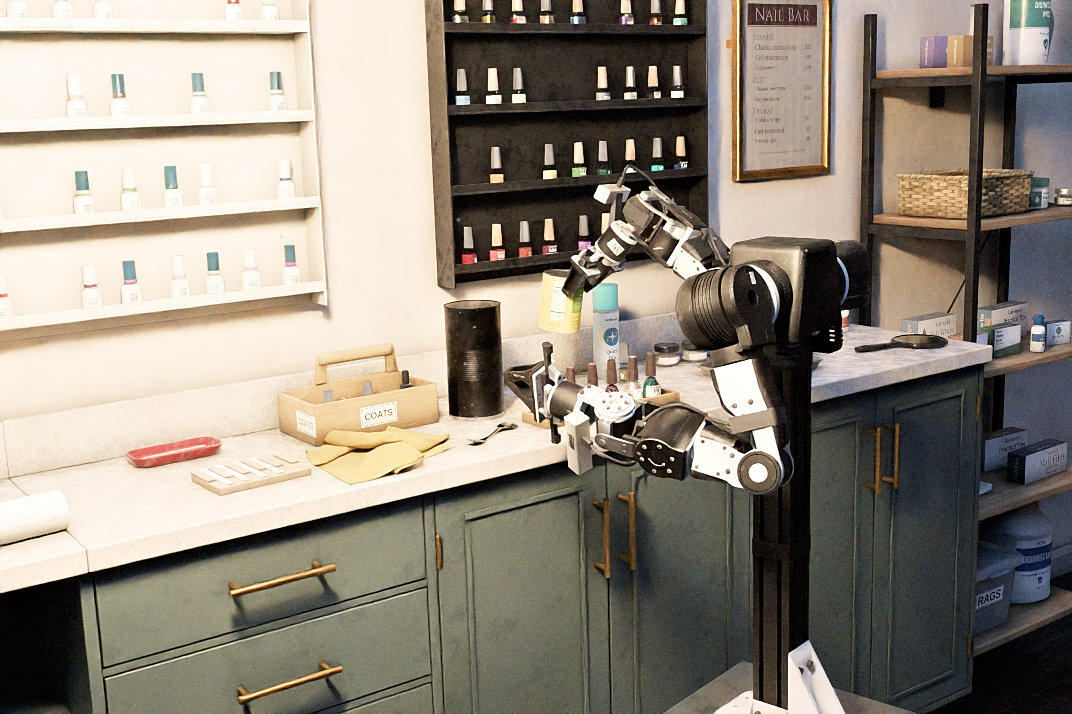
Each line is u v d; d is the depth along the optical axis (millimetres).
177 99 2035
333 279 2248
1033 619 3154
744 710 2001
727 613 2355
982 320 3172
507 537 2033
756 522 1832
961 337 2898
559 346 2529
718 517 2310
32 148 1917
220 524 1718
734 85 2735
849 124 2977
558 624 2121
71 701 1764
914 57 3080
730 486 2311
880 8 2984
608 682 2207
